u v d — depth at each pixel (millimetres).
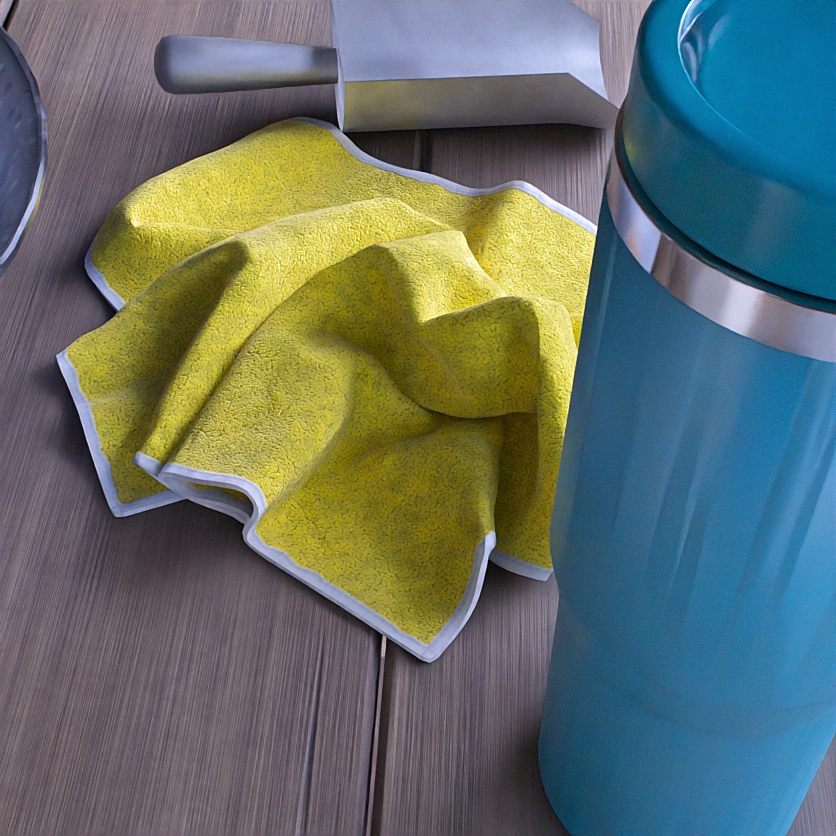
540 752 428
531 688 455
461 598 470
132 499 496
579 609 344
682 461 285
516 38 660
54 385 533
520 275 573
